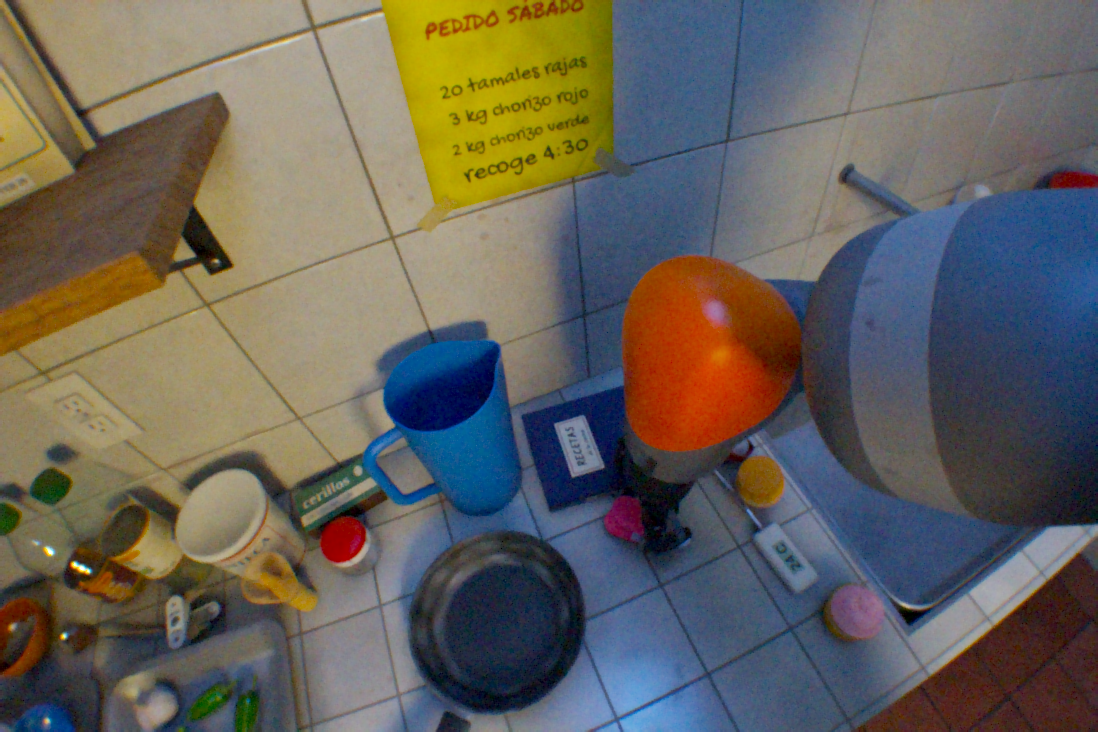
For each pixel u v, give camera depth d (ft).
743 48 1.542
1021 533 1.755
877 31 1.660
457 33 1.214
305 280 1.563
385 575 1.949
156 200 0.667
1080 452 0.378
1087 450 0.374
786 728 1.439
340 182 1.388
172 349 1.525
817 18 1.544
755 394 1.010
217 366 1.646
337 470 2.303
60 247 0.622
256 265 1.456
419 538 2.047
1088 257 0.376
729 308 0.949
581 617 1.660
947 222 0.521
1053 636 3.561
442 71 1.272
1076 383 0.368
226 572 2.001
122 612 1.891
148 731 1.555
